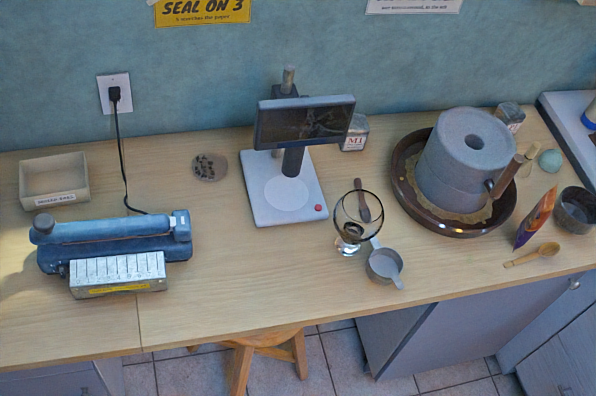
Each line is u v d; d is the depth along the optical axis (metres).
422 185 1.327
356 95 1.439
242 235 1.239
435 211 1.318
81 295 1.083
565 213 1.308
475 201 1.282
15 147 1.294
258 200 1.269
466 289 1.229
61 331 1.057
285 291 1.173
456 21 1.300
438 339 1.619
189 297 1.137
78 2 1.027
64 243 1.095
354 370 1.969
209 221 1.249
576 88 1.628
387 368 1.746
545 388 1.760
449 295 1.226
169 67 1.219
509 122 1.472
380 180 1.380
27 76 1.136
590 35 1.441
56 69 1.143
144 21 1.104
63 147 1.318
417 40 1.325
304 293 1.175
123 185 1.276
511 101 1.609
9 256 1.133
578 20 1.383
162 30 1.133
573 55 1.496
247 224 1.257
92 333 1.064
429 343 1.630
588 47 1.481
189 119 1.368
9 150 1.297
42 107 1.217
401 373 1.846
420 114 1.537
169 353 1.920
